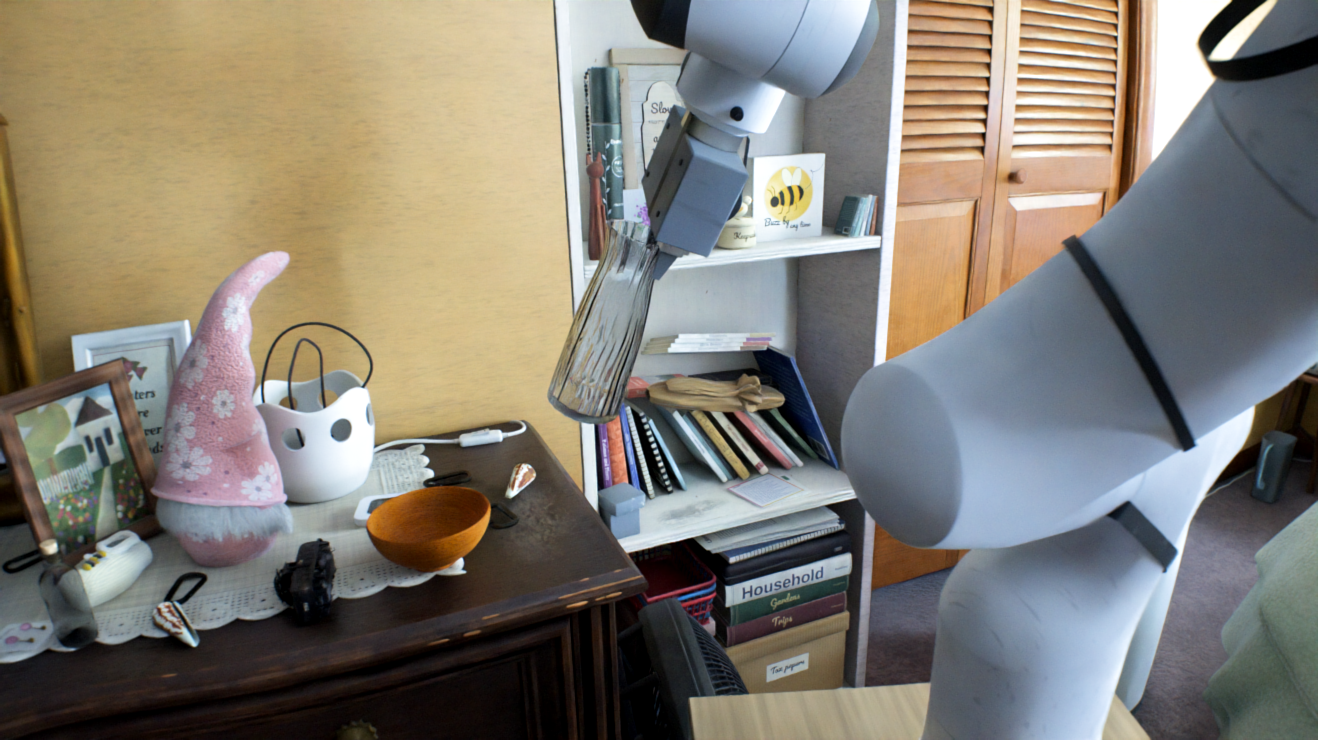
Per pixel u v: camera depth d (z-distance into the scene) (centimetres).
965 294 188.0
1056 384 32.8
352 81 98.1
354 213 102.3
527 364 117.2
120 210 91.2
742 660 152.2
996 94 174.7
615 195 123.9
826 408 160.0
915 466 35.3
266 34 92.7
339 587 74.8
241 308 79.1
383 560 79.4
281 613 71.0
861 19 53.1
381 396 110.0
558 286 115.9
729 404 144.2
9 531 83.8
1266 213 24.7
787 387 156.3
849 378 151.2
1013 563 44.8
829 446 155.7
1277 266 25.1
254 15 91.6
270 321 101.8
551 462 101.4
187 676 62.1
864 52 55.2
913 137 170.4
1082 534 42.7
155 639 66.3
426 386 112.1
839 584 158.2
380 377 109.2
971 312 189.1
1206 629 178.2
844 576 158.4
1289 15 23.6
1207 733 145.0
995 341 35.2
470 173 106.7
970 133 176.6
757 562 146.7
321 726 71.4
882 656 179.9
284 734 70.2
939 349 37.1
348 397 89.9
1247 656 107.3
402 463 102.6
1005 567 44.9
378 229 104.0
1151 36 185.0
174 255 95.2
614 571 76.4
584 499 92.0
